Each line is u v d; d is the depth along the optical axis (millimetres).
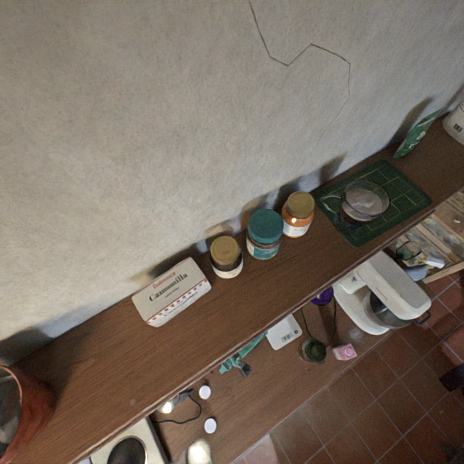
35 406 393
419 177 671
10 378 433
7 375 428
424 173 677
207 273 562
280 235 491
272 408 1082
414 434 1729
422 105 637
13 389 459
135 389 462
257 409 1082
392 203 632
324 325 1233
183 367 477
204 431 1052
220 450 1021
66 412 448
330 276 551
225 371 1152
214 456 1013
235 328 507
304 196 525
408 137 639
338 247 583
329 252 578
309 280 548
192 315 521
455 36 465
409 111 620
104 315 525
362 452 1693
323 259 570
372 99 475
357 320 1209
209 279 556
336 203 637
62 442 429
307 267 562
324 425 1766
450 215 1164
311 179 609
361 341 1195
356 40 333
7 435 432
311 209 508
